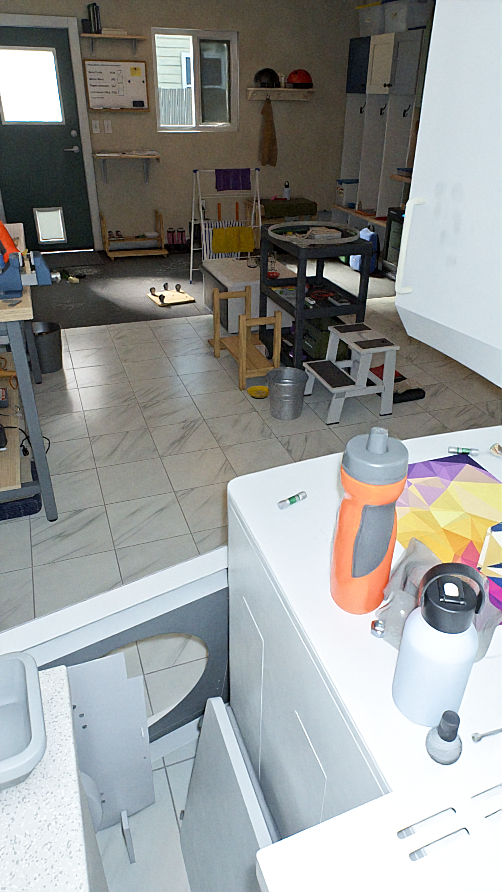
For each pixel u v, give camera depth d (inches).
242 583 39.52
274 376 128.84
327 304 137.48
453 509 37.47
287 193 265.98
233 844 41.68
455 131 47.31
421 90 198.16
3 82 217.53
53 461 111.73
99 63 223.68
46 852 22.46
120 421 125.55
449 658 22.38
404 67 203.88
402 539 34.87
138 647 74.94
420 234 53.01
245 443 118.62
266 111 247.12
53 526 95.24
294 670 31.64
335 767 27.98
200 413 129.34
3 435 100.69
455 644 22.37
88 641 42.79
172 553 90.19
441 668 22.61
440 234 51.20
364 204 249.84
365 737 24.20
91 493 103.15
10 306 77.68
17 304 78.57
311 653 28.58
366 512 26.50
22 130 226.24
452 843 19.69
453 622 21.96
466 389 142.06
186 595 46.73
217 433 121.87
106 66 224.88
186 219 263.00
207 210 264.20
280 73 244.87
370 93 225.07
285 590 31.22
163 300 192.82
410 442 44.63
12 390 118.91
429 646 22.59
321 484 39.66
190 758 62.68
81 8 214.26
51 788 24.51
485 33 43.16
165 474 108.61
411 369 151.79
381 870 18.98
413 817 20.38
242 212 269.93
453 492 39.07
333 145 269.17
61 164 236.19
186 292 205.83
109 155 230.67
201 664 72.89
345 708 25.60
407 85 203.45
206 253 204.65
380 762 23.29
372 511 26.42
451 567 21.51
